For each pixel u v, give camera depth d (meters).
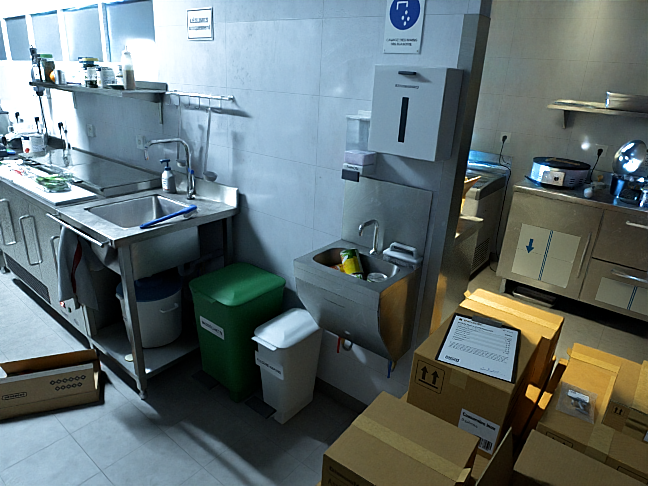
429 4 1.448
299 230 2.112
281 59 1.907
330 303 1.679
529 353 1.356
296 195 2.064
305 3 1.753
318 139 1.895
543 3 3.319
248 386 2.219
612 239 2.851
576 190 3.103
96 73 2.517
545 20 3.342
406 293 1.674
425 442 1.119
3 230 2.921
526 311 1.729
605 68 3.181
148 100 2.493
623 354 2.761
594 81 3.248
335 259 1.864
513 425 1.415
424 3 1.455
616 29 3.074
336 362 2.193
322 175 1.934
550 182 3.110
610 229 2.844
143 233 1.913
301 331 1.975
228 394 2.267
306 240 2.101
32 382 2.043
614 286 2.914
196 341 2.438
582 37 3.220
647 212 2.671
